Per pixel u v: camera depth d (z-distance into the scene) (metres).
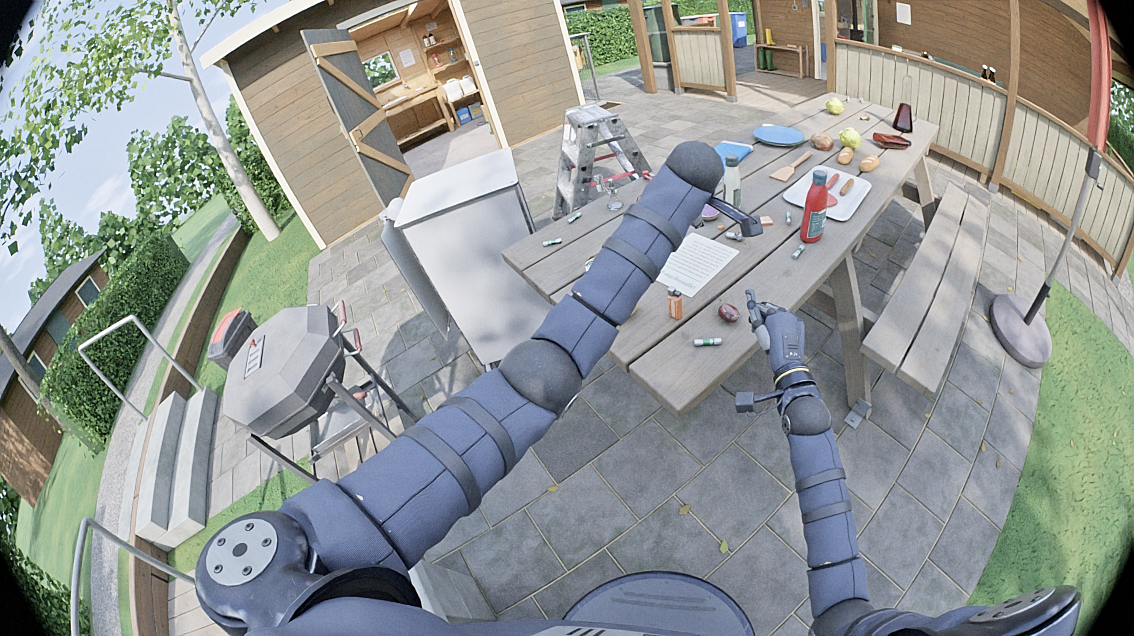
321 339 0.963
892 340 0.880
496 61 3.574
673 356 0.714
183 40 2.410
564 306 0.406
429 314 1.511
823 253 0.806
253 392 0.816
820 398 0.469
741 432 1.284
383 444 1.421
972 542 0.610
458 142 5.168
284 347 0.930
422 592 0.705
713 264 0.870
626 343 0.766
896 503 0.872
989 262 1.367
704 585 0.748
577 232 1.112
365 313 2.456
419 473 0.251
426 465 0.257
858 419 1.143
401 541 0.215
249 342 0.954
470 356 1.917
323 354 0.955
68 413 1.264
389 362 2.024
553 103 4.203
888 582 0.697
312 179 3.168
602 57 7.709
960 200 1.210
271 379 0.836
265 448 0.902
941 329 0.832
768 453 1.187
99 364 2.083
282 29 2.212
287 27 2.231
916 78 1.945
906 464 0.948
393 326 2.260
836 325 1.477
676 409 0.633
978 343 1.109
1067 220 1.048
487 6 3.165
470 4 3.064
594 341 0.396
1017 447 0.710
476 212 1.234
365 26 3.934
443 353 1.973
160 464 1.425
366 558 0.185
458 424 0.296
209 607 0.102
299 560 0.154
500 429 0.308
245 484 1.556
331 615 0.114
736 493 1.122
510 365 0.388
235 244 4.890
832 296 1.114
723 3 3.120
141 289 3.359
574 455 1.389
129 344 2.815
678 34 3.959
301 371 0.883
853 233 0.828
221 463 1.706
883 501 0.901
